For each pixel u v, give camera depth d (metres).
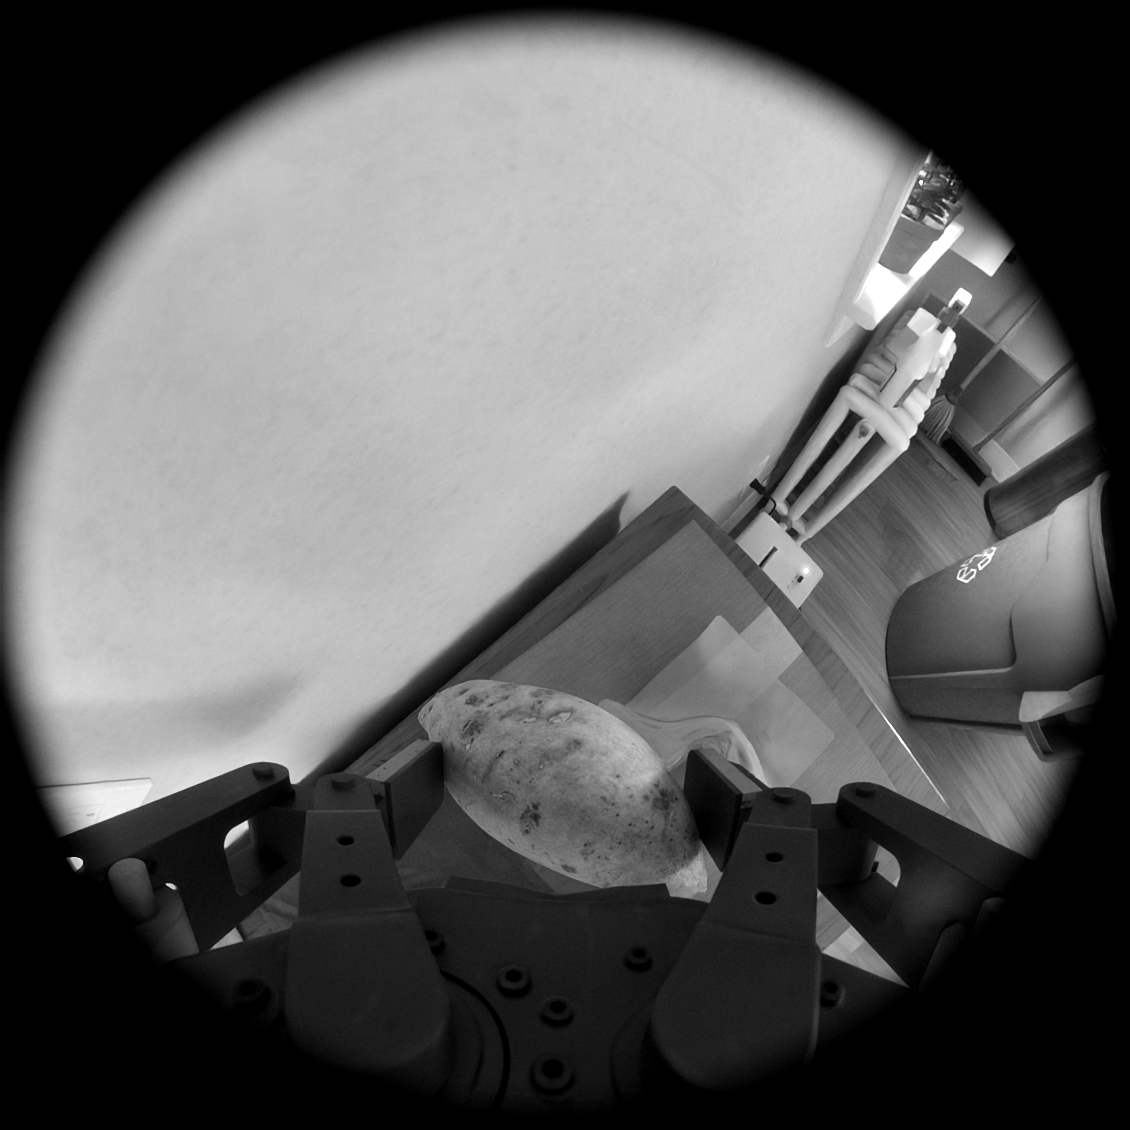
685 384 0.241
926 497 1.013
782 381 0.403
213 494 0.082
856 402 0.528
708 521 0.294
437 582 0.223
